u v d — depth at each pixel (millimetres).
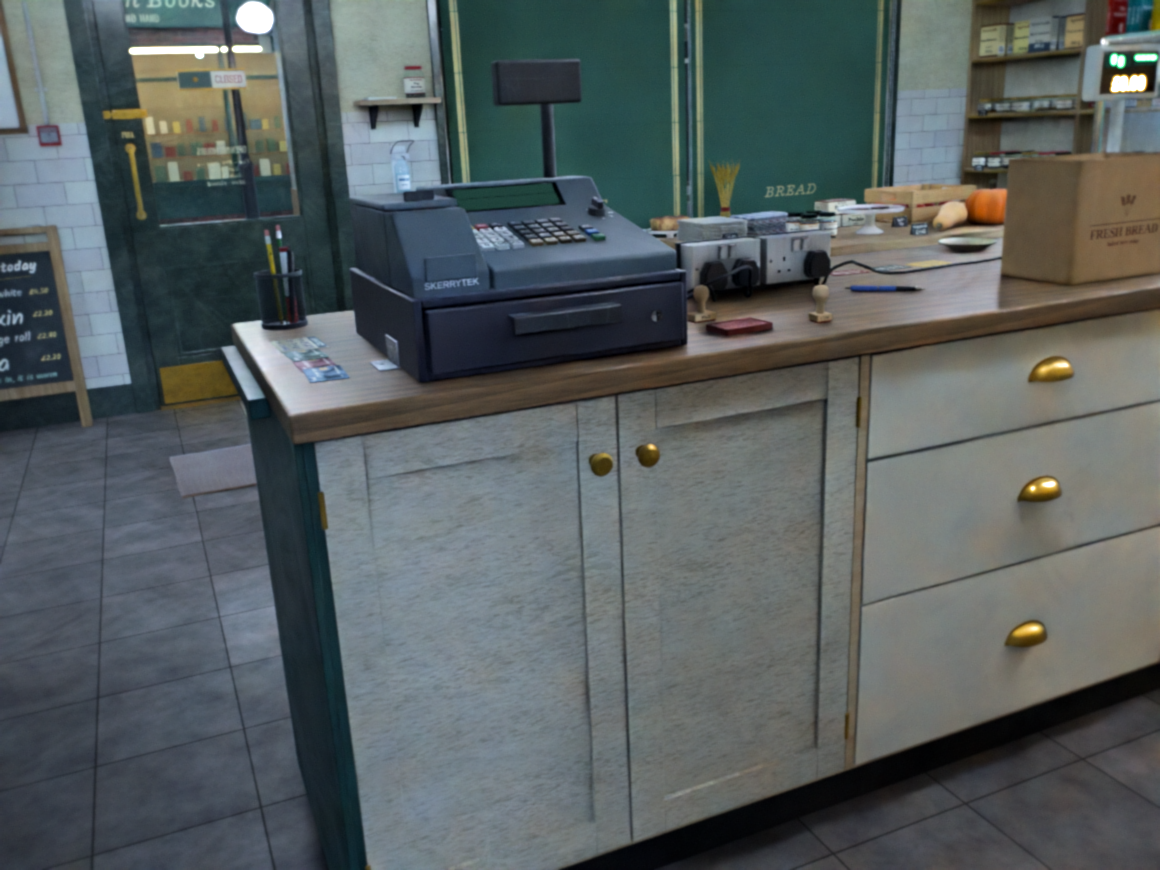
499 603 1439
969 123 6396
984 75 6349
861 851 1770
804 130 5980
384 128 5029
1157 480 1946
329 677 1355
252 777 2056
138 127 4620
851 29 5939
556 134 5375
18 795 2035
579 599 1492
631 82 5472
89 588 2974
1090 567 1931
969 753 2010
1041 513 1837
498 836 1540
